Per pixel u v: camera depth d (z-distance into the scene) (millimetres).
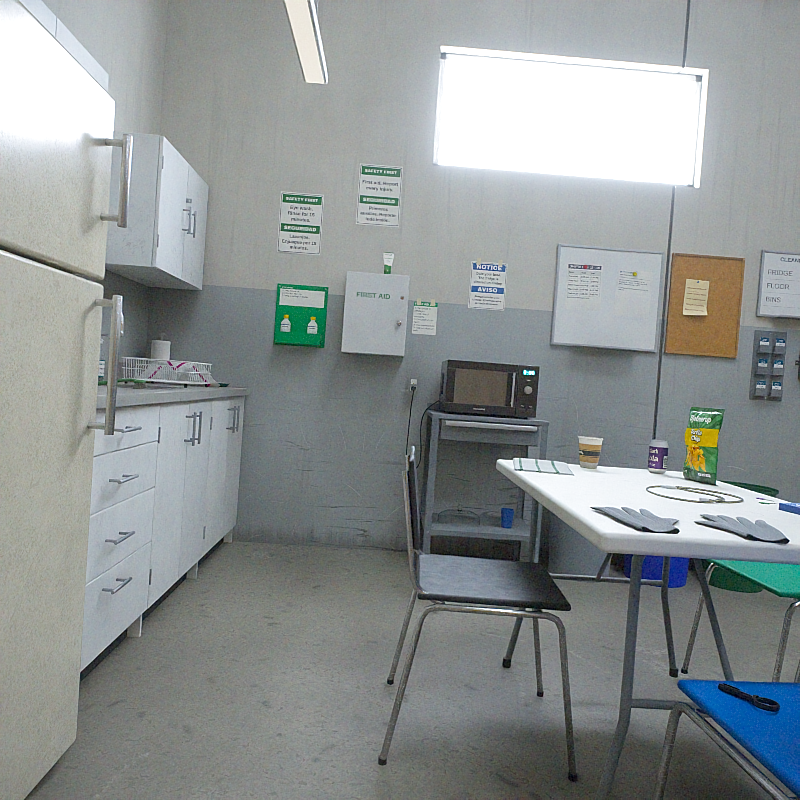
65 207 1392
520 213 3828
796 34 3851
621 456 3881
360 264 3808
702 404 3888
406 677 1692
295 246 3792
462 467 3854
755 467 3907
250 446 3814
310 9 2641
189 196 3408
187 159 3763
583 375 3863
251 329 3798
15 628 1313
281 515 3829
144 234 2990
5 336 1207
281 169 3781
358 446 3833
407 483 1710
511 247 3831
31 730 1406
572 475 2124
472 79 3895
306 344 3734
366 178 3795
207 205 3735
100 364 2973
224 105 3762
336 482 3834
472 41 3796
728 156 3857
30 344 1294
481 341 3840
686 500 1736
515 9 3799
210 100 3759
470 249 3825
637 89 3926
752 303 3882
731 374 3889
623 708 1403
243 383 3804
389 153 3797
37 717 1428
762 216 3872
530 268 3838
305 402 3817
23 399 1283
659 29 3826
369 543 3849
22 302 1255
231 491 3615
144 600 2347
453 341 3835
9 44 1157
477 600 1708
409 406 3836
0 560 1243
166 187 3062
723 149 3855
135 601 2257
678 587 3526
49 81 1295
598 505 1572
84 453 1563
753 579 2103
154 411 2311
